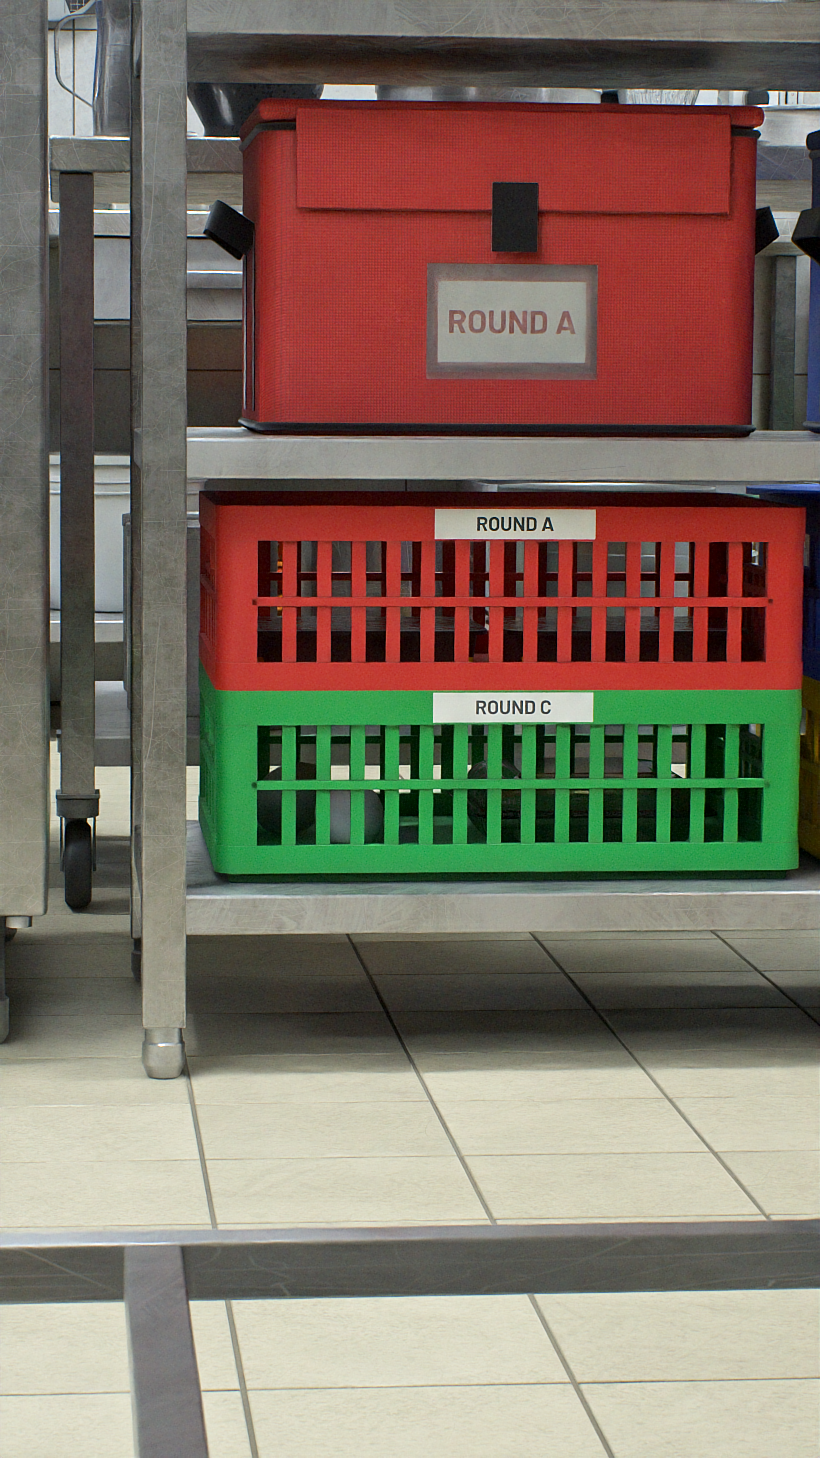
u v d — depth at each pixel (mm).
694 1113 2811
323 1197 2515
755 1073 2973
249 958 3536
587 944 3638
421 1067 2989
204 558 3284
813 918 2968
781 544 2990
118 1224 2432
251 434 3009
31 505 2916
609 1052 3060
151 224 2848
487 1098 2864
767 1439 1952
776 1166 2624
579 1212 2476
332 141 2940
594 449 2906
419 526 2956
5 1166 2606
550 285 2979
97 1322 2181
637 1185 2560
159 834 2902
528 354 2984
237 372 6151
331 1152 2660
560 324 2984
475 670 2974
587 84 3315
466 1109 2820
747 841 3024
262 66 3145
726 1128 2756
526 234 2961
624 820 3006
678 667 2991
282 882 2990
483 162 2954
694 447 2914
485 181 2956
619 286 2986
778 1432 1965
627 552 2981
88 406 3762
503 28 2862
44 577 2925
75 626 3786
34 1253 1413
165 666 2887
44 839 2948
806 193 4048
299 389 2968
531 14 2863
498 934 3698
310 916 2925
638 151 2966
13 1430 1958
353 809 2981
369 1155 2651
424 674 2970
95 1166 2608
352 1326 2176
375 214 2959
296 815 3175
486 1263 1432
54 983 3384
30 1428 1962
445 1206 2491
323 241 2957
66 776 3802
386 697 2969
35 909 2952
